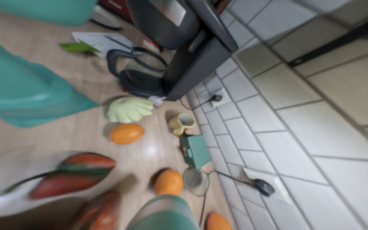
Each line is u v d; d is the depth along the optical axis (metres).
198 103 0.429
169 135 0.315
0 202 0.117
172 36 0.145
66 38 0.267
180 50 0.247
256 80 0.234
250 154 0.254
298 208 0.186
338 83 0.144
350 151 0.138
